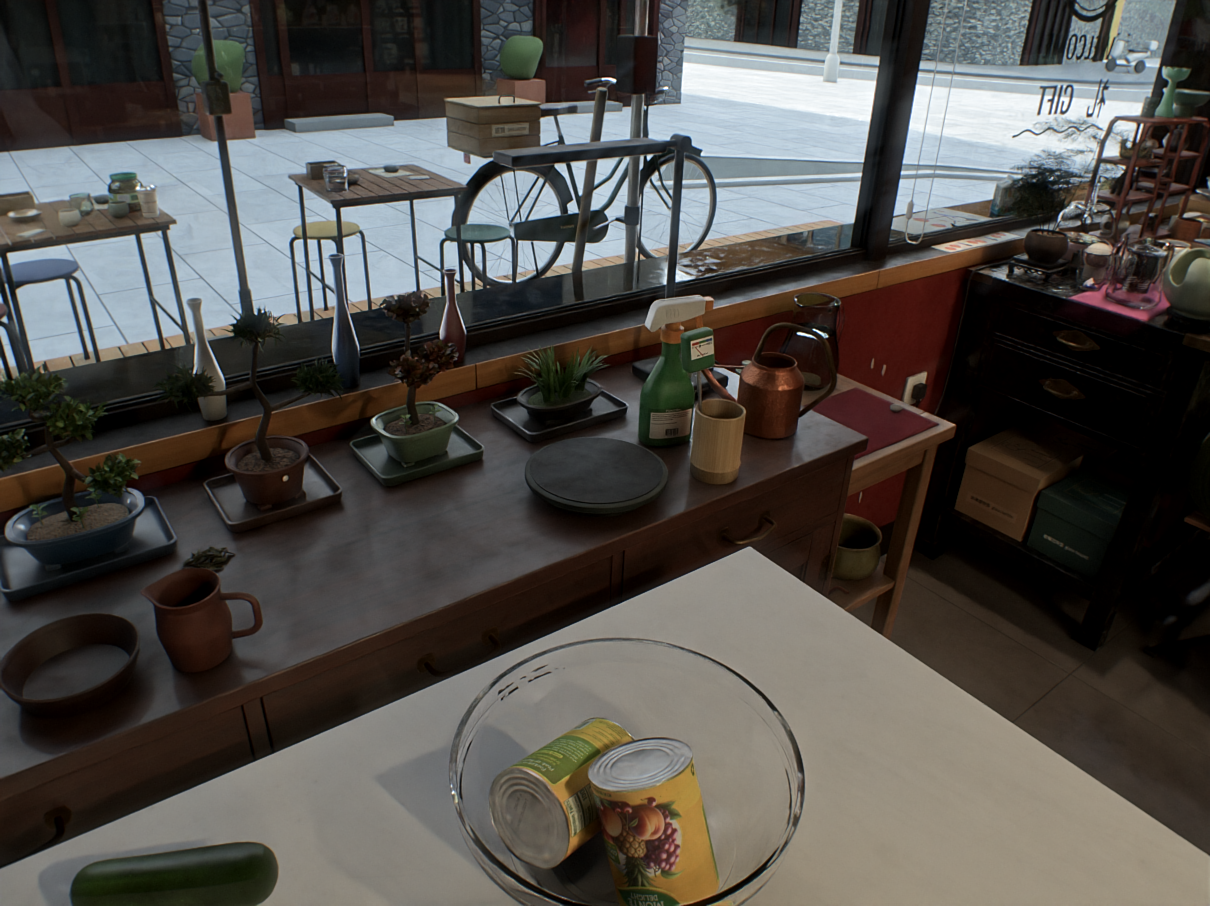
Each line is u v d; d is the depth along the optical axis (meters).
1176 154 2.350
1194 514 1.967
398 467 1.215
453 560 1.031
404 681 0.977
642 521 1.120
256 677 0.845
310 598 0.957
